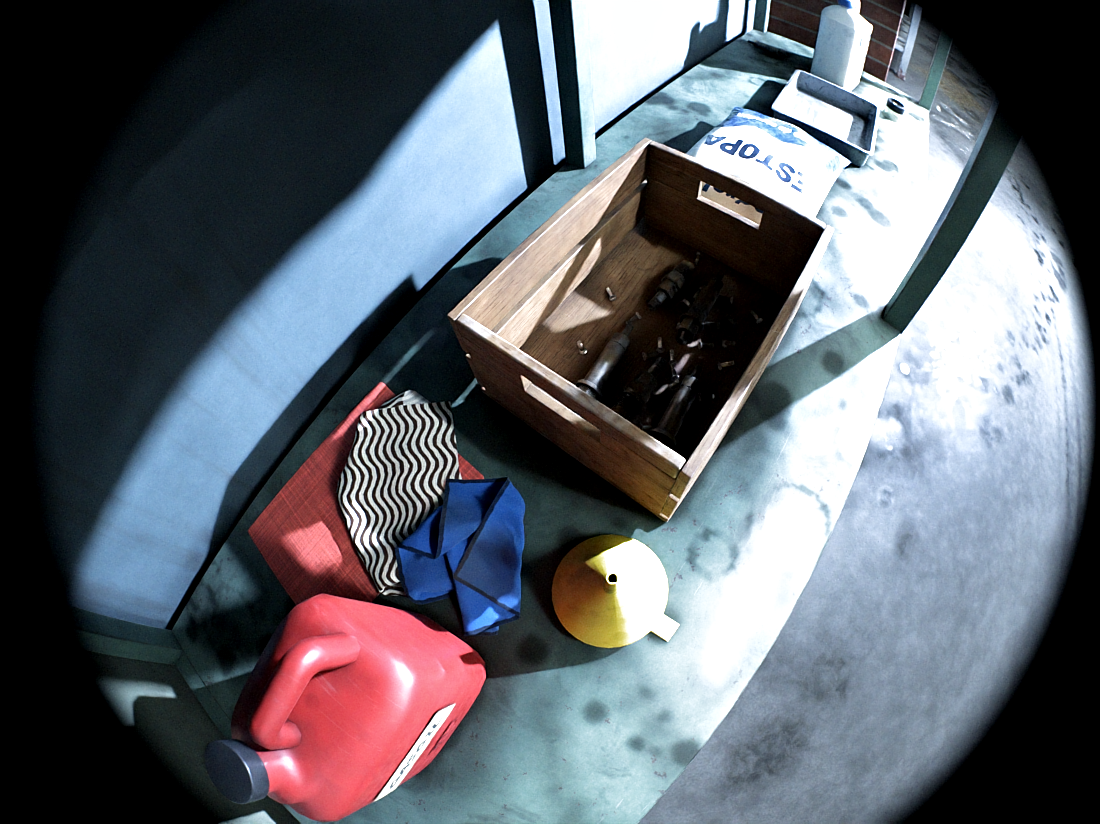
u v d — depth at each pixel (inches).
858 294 24.67
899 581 24.38
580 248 22.99
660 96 34.96
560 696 17.54
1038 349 30.03
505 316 21.54
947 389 29.63
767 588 18.62
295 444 23.56
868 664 22.43
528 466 22.03
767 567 19.01
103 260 10.62
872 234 26.77
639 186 24.73
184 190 12.54
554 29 21.60
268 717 8.11
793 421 21.76
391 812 15.12
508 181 29.48
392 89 18.12
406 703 10.47
